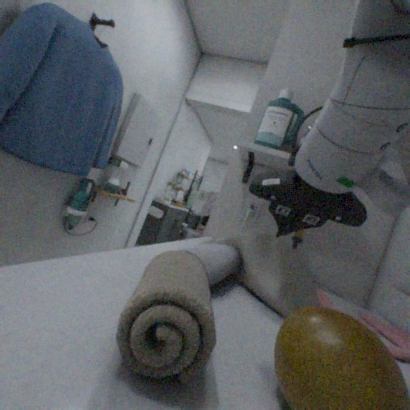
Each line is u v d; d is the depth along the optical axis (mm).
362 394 110
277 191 272
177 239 4412
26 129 915
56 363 116
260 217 857
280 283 351
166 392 123
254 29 1751
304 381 124
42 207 1222
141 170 1972
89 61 1066
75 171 1186
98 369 121
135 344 117
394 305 584
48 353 120
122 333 121
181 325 121
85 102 1117
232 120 3518
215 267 290
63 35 922
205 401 127
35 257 1289
